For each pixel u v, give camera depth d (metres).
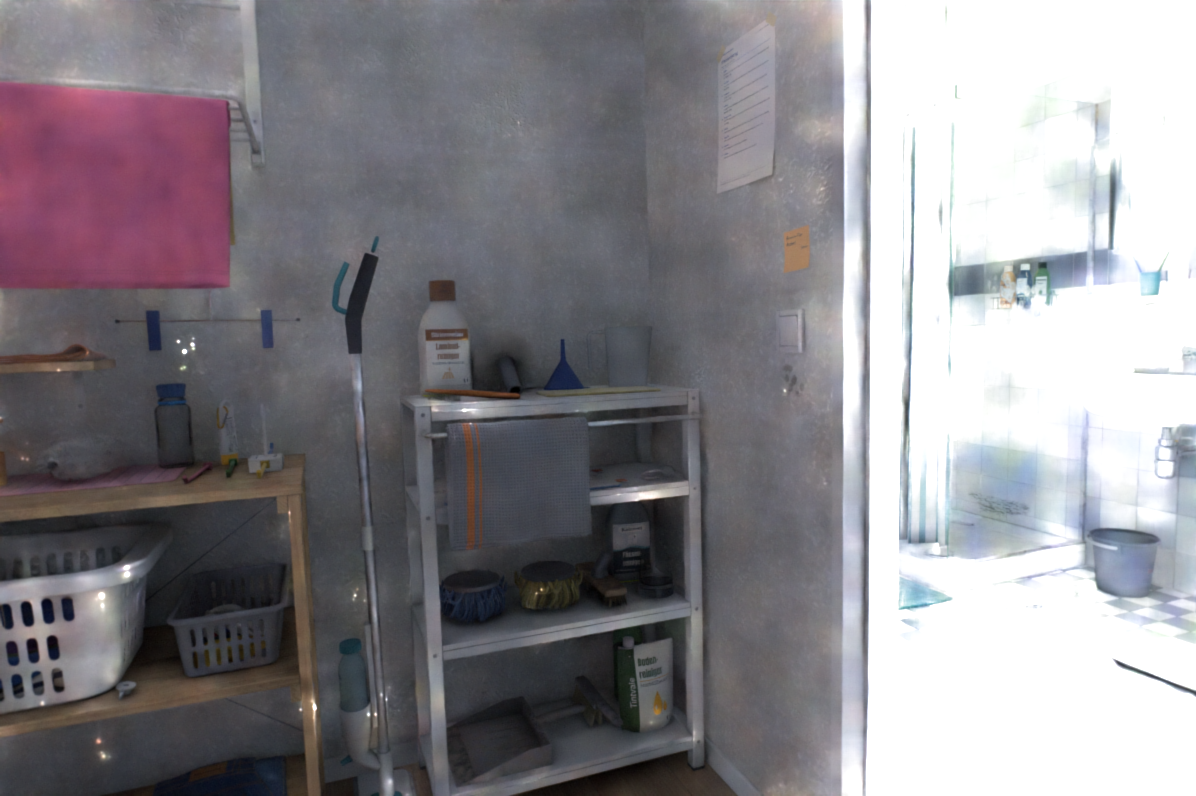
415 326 1.737
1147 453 2.878
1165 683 2.091
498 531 1.444
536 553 1.889
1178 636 2.400
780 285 1.397
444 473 1.788
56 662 1.220
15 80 1.101
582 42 1.833
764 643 1.521
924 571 2.956
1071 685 2.098
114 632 1.274
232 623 1.330
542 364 1.858
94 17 1.462
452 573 1.813
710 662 1.746
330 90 1.631
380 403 1.721
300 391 1.655
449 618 1.646
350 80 1.645
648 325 1.957
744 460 1.553
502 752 1.679
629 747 1.692
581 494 1.505
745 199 1.492
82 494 1.258
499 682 1.879
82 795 1.556
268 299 1.617
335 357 1.677
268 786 1.554
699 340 1.707
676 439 1.848
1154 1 2.760
